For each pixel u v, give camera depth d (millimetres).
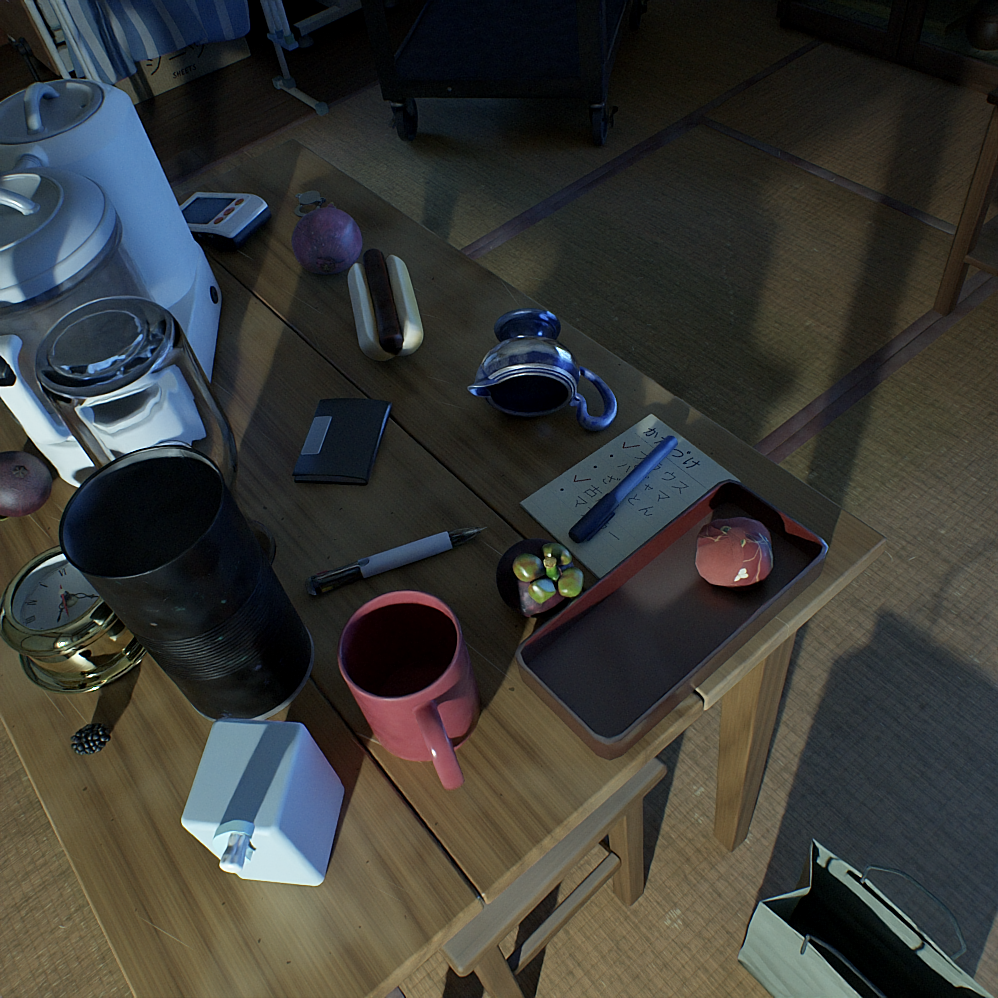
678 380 1816
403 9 3041
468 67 2329
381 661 670
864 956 1101
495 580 735
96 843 640
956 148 2175
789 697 1375
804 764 1310
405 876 599
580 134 2424
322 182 1139
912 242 1984
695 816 1284
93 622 690
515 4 2520
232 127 2688
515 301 948
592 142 2392
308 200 1107
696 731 1360
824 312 1883
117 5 2572
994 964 1126
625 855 1057
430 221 2262
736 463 778
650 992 1155
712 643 671
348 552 772
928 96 2326
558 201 2245
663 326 1919
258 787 543
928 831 1232
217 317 979
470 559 751
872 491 1589
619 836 1022
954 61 2279
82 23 2549
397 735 615
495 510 782
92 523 595
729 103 2425
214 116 2744
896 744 1311
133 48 2651
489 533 765
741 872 1230
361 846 615
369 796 636
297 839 556
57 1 2164
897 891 1191
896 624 1427
